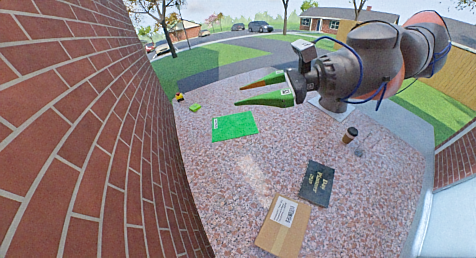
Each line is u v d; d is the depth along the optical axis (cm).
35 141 9.0
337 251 29.5
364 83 17.6
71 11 18.4
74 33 20.6
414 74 17.9
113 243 15.6
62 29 15.9
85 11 25.3
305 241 33.9
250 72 140.9
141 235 24.1
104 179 22.3
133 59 74.7
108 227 16.8
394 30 11.8
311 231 35.9
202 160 61.6
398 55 13.0
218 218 42.2
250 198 47.2
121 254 15.6
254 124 76.7
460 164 58.5
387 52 13.3
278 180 51.6
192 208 69.6
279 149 63.0
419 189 35.1
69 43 18.8
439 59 16.7
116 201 22.8
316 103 87.3
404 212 31.3
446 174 71.3
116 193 24.1
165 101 143.3
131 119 49.0
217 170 57.2
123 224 21.0
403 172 43.0
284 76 28.3
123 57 57.7
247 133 71.9
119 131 36.9
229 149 65.5
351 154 55.9
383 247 25.9
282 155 60.4
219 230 39.0
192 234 49.9
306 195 43.8
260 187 50.2
